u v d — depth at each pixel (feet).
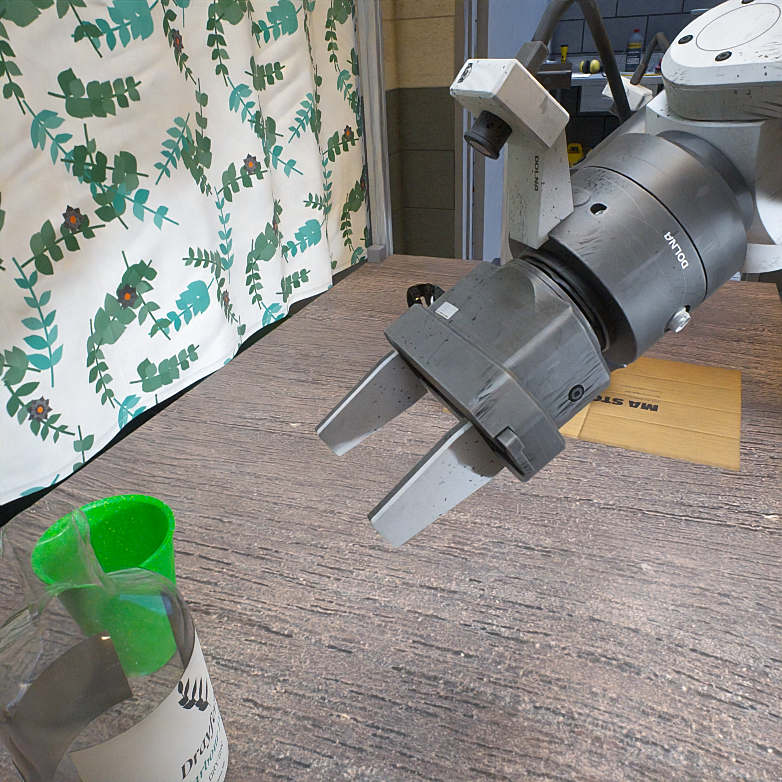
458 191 7.325
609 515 1.793
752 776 1.157
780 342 2.694
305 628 1.499
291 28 2.904
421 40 6.725
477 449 0.890
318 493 1.946
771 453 2.011
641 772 1.172
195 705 0.982
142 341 2.366
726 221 0.885
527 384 0.870
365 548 1.725
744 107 0.871
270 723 1.293
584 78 12.701
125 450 2.210
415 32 6.711
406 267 3.822
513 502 1.863
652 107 1.019
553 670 1.368
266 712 1.315
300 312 3.266
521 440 0.833
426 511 0.903
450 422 2.266
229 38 2.554
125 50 2.073
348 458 2.101
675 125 0.969
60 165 1.956
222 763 1.094
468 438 0.874
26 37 1.796
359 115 3.670
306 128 3.125
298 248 3.311
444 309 1.031
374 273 3.753
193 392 2.560
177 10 2.266
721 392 2.331
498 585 1.586
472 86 0.807
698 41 0.929
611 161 0.933
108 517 1.419
